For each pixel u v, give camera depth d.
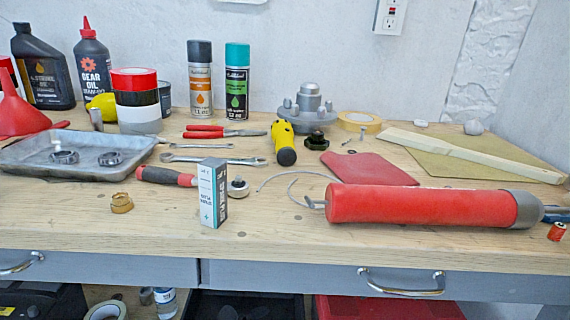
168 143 0.679
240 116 0.831
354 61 0.884
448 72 0.897
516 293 0.530
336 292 0.529
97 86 0.781
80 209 0.445
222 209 0.425
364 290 0.527
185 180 0.505
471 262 0.425
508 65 0.892
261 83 0.911
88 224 0.416
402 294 0.468
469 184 0.593
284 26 0.844
